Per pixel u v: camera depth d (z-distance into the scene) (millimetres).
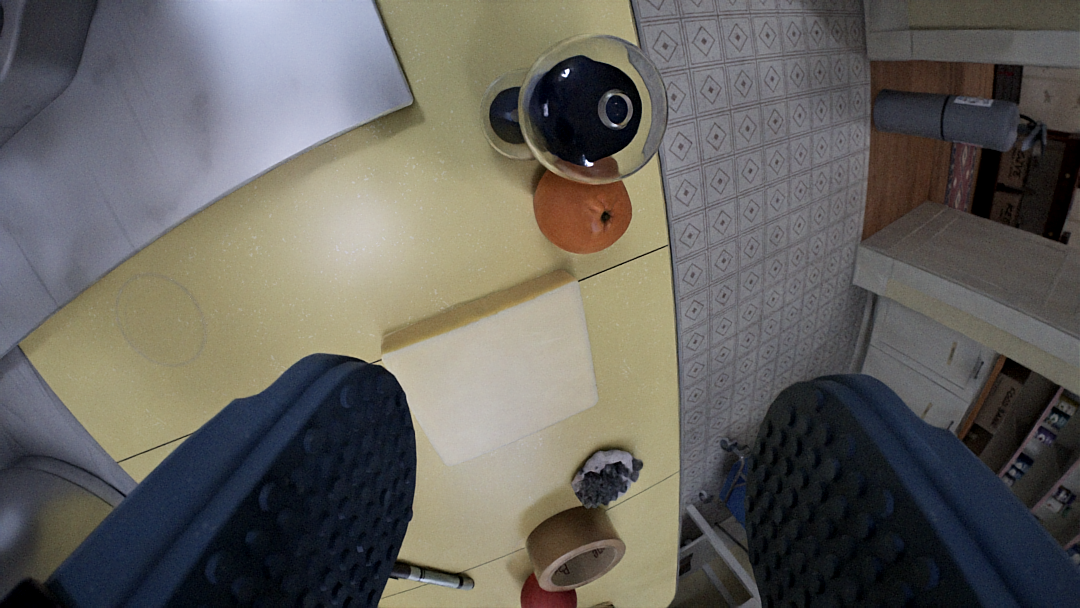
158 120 141
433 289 245
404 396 62
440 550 354
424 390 242
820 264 1587
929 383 1539
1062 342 776
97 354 179
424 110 201
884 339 1794
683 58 1001
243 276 201
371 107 178
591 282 281
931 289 1323
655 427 376
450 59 194
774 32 1052
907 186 1666
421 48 187
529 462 336
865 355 1970
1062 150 1459
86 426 189
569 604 380
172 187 156
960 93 1596
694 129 1105
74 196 134
